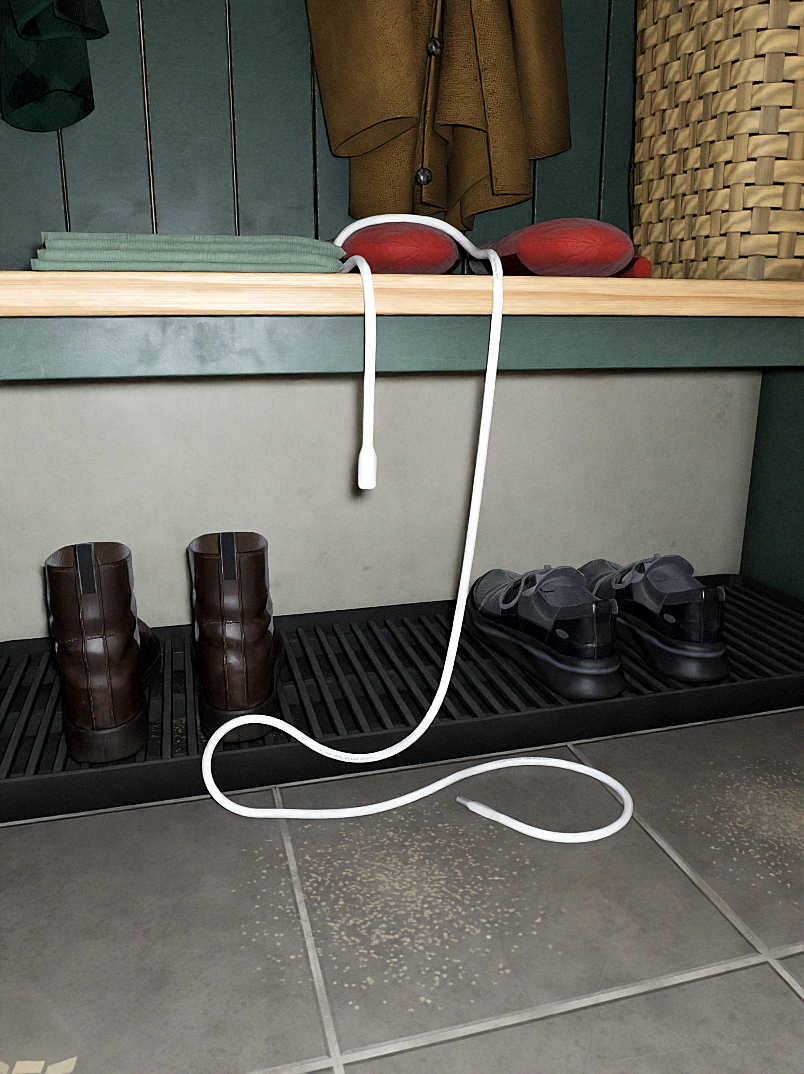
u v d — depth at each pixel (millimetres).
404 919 584
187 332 600
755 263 737
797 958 544
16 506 986
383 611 1091
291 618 1060
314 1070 464
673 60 770
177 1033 488
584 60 1026
